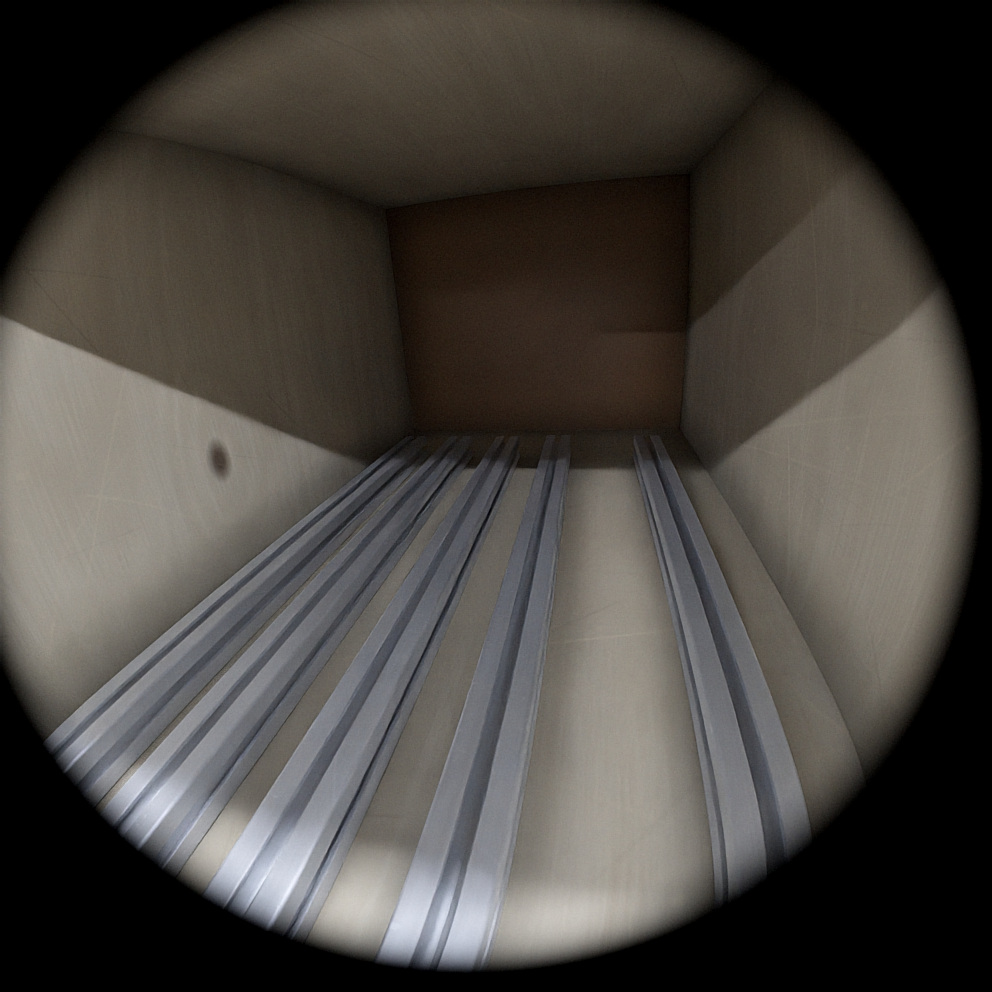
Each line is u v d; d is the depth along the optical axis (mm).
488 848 115
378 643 201
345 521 359
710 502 354
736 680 169
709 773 142
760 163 246
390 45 175
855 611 161
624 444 504
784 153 210
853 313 164
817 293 194
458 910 99
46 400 183
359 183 402
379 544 286
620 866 125
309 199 379
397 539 325
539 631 200
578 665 210
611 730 175
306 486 390
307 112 235
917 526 126
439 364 585
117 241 212
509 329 547
